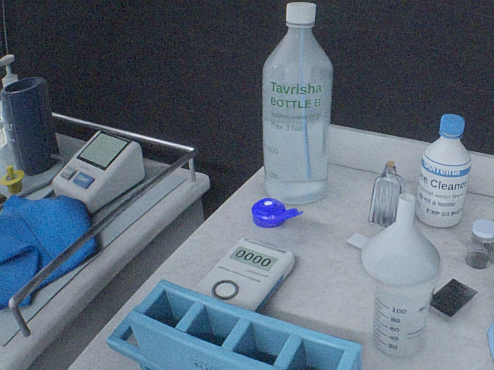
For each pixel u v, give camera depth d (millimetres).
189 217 627
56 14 646
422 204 576
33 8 645
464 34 590
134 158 551
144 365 296
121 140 551
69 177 489
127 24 640
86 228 441
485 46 593
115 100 708
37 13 649
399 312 362
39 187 502
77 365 285
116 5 626
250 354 305
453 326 436
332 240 525
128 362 309
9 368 267
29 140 505
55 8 640
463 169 552
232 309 307
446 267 516
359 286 465
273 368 270
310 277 462
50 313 340
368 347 394
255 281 410
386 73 626
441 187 554
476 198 663
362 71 629
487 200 663
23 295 301
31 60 700
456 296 459
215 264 448
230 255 434
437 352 403
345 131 659
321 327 405
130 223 499
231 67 651
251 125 690
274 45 628
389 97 641
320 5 595
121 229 484
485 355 408
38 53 689
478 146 655
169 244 581
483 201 659
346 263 493
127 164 539
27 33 672
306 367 316
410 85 629
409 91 633
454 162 545
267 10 606
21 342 295
